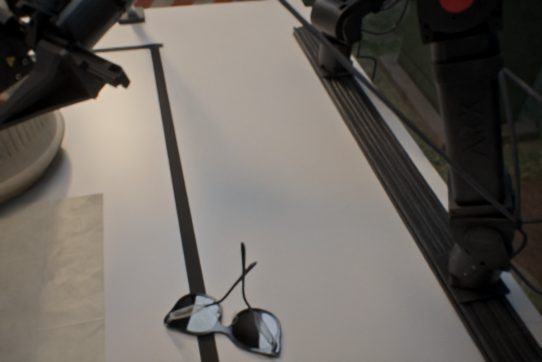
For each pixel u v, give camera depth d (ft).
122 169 2.492
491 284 1.884
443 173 7.023
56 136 2.420
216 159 2.570
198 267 2.070
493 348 1.775
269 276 2.050
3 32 1.376
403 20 10.523
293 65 3.277
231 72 3.189
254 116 2.852
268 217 2.288
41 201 2.315
